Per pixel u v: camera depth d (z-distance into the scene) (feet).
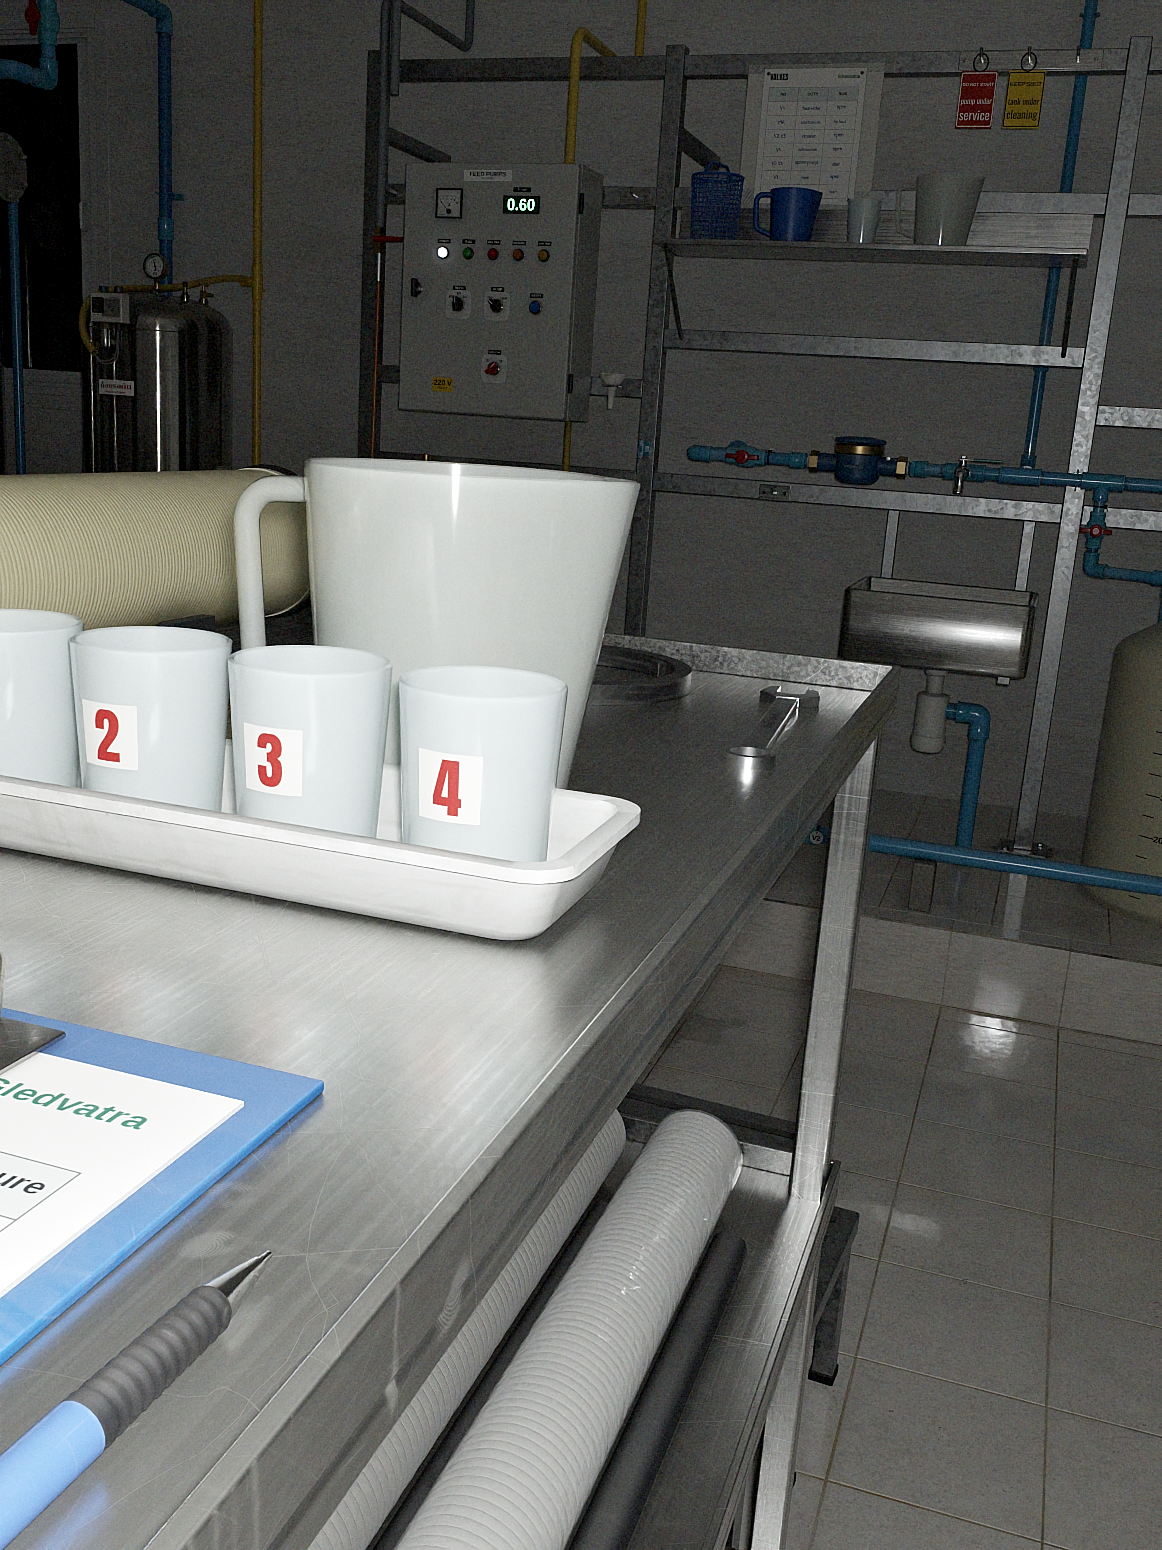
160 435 11.336
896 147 10.630
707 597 11.832
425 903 1.416
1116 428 10.546
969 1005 8.500
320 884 1.451
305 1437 0.675
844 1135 6.900
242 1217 0.919
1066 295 10.466
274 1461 0.647
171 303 11.241
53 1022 1.158
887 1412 4.958
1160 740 8.517
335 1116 1.057
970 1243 6.040
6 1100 1.019
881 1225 6.133
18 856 1.589
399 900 1.426
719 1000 8.427
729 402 11.432
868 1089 7.403
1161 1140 7.060
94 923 1.406
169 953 1.343
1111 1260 5.983
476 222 9.917
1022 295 10.563
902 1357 5.260
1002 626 8.779
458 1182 0.866
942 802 11.391
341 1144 1.018
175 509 2.610
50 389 13.470
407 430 12.389
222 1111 1.024
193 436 11.467
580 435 11.892
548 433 11.979
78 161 12.940
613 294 11.553
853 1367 5.189
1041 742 9.930
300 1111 1.061
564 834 1.613
